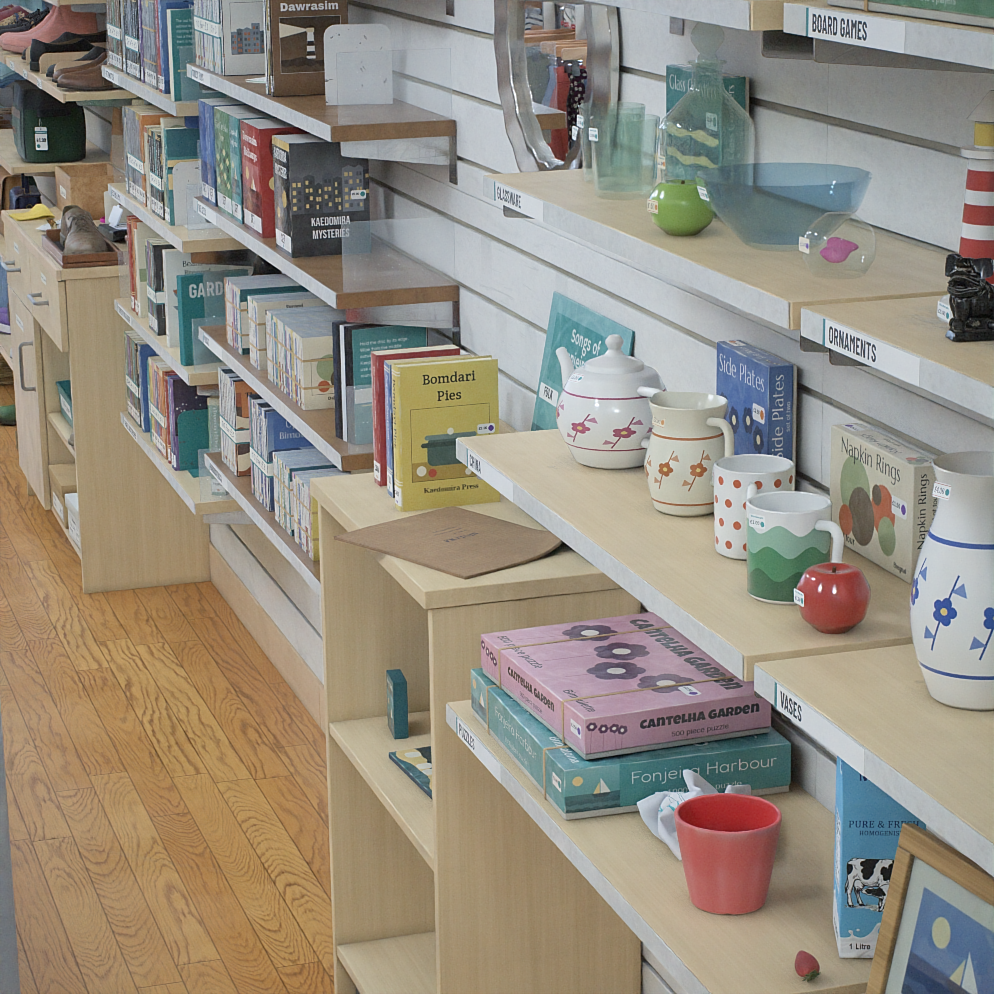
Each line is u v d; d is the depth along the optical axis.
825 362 2.758
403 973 3.918
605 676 2.962
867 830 2.446
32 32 7.081
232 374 5.004
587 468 2.980
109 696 5.511
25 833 4.770
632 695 2.897
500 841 3.396
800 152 2.769
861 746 2.083
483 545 3.456
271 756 5.142
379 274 4.154
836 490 2.655
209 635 5.913
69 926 4.364
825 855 2.729
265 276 4.939
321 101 4.270
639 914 2.591
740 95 2.859
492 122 3.809
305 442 4.725
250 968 4.193
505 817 3.390
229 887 4.513
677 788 2.860
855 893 2.464
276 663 5.658
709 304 3.058
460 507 3.667
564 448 3.076
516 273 3.765
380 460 3.779
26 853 4.677
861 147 2.625
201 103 4.947
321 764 5.094
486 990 3.444
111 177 6.766
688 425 2.737
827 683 2.232
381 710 3.947
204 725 5.324
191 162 5.259
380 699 3.942
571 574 3.334
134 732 5.290
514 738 2.994
